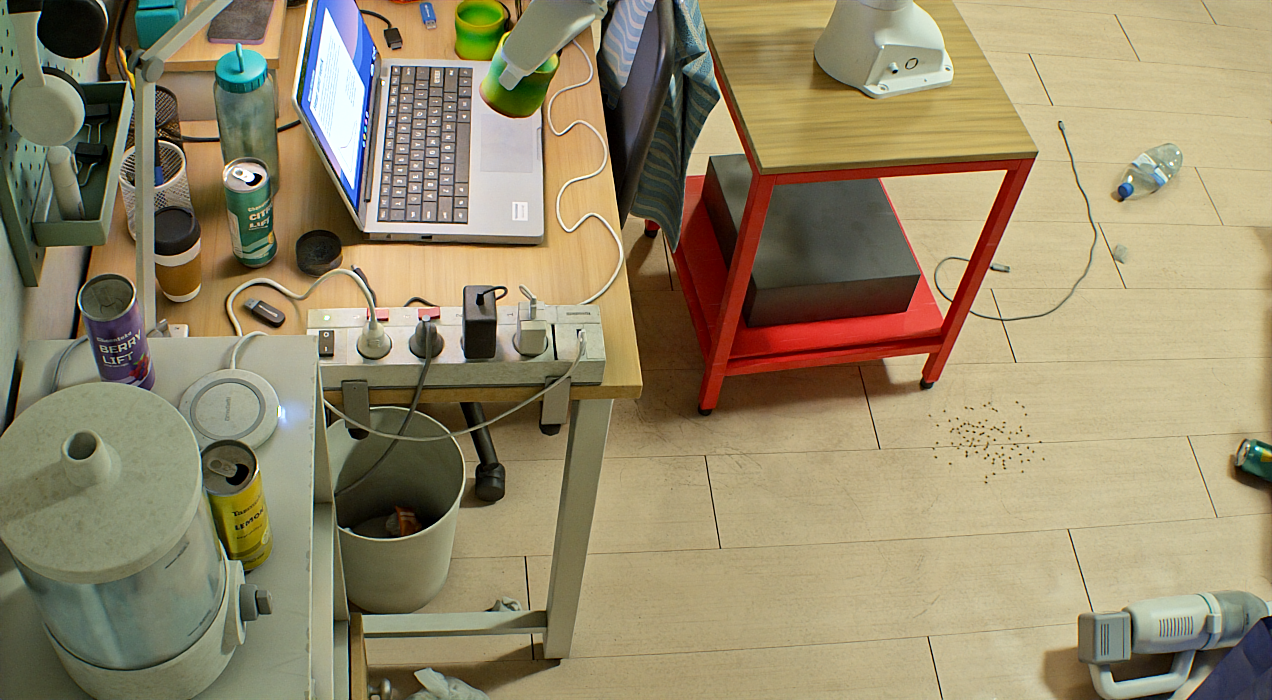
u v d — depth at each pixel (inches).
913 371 100.45
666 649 84.82
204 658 41.68
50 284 56.30
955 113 82.26
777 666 84.84
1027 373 101.51
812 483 93.52
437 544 78.88
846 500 92.95
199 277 60.41
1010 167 81.84
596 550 88.65
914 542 91.42
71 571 35.11
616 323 62.76
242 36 65.63
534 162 67.56
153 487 36.89
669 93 70.23
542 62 51.86
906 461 95.43
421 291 62.72
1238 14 135.69
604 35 76.80
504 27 74.34
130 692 40.98
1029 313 105.26
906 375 100.15
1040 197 113.55
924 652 86.38
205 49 65.34
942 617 88.07
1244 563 92.83
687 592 87.44
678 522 90.57
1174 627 84.04
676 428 95.16
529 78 55.18
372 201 64.90
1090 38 128.68
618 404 95.89
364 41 68.51
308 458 49.23
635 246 105.06
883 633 86.96
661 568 88.32
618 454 93.36
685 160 74.98
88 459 35.75
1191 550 93.12
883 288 93.10
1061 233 111.18
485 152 67.64
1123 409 100.38
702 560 88.99
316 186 66.07
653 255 104.69
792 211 95.06
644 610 86.34
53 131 46.68
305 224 64.50
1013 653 86.88
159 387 50.37
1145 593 90.58
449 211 64.90
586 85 72.45
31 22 43.50
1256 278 110.89
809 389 98.42
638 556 88.69
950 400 99.15
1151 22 132.02
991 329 103.80
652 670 83.85
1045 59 125.53
